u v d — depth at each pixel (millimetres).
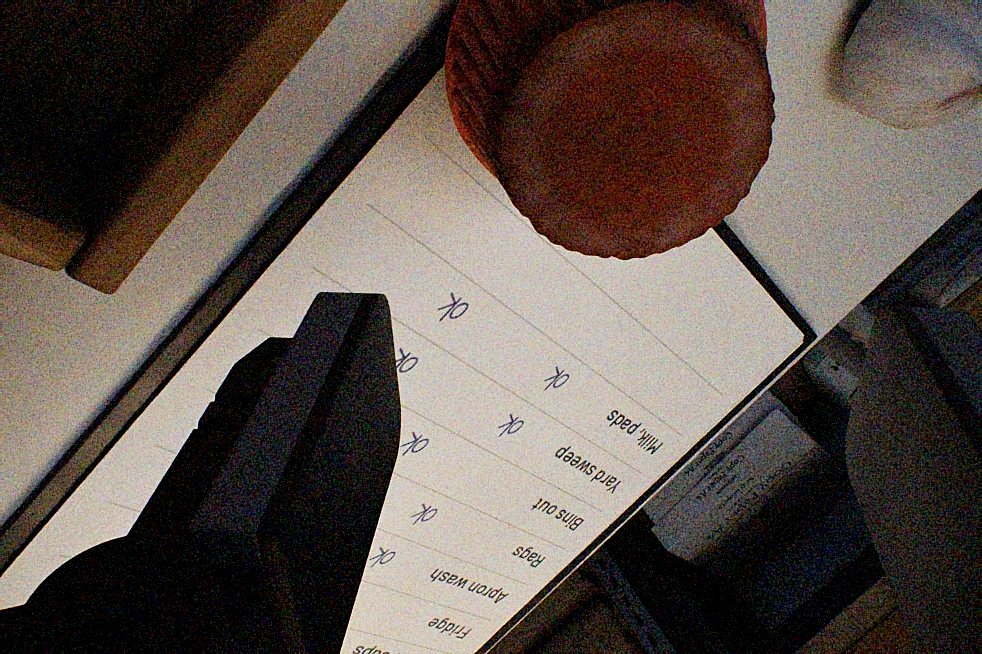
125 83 183
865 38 256
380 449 90
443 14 213
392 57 214
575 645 1418
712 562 1499
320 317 83
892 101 256
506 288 269
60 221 158
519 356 289
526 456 322
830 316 360
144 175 161
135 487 253
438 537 328
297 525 63
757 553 1689
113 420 238
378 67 214
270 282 232
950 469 68
